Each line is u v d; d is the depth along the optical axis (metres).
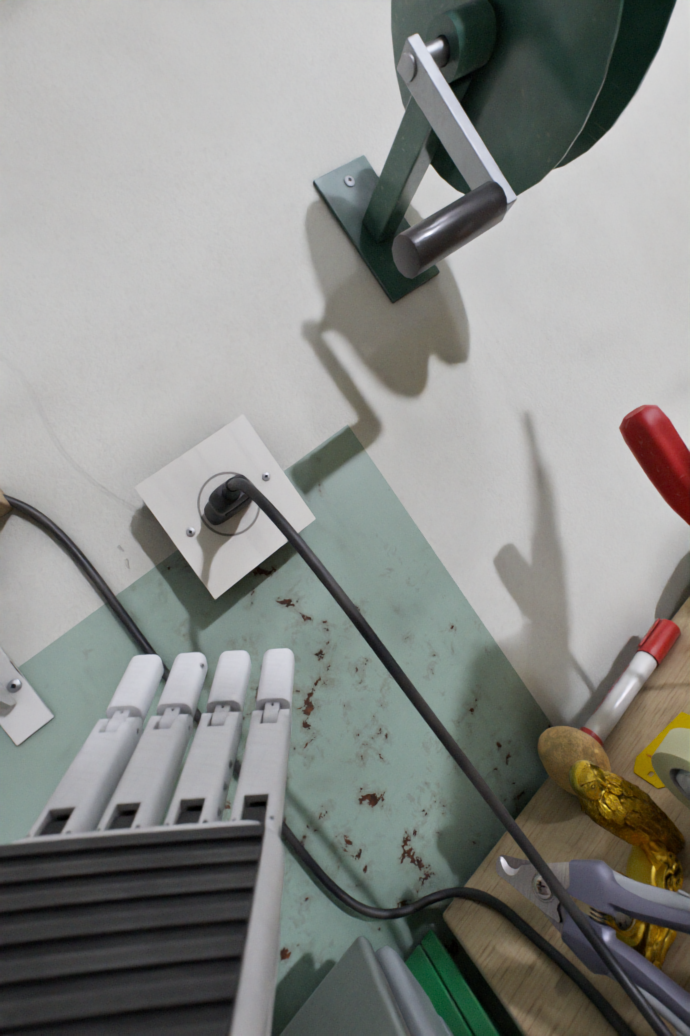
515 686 0.408
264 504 0.223
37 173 0.346
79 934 0.101
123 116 0.370
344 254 0.413
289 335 0.388
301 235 0.403
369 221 0.410
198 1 0.402
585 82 0.266
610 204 0.519
